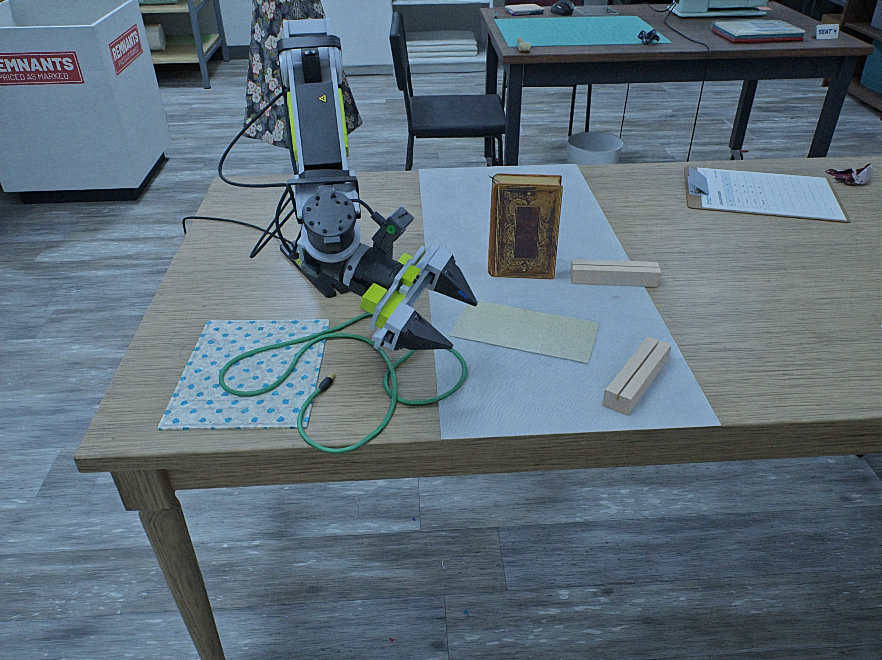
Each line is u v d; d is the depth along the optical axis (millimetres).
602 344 1095
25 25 3347
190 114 4314
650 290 1223
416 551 1692
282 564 1664
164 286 1246
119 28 3097
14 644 1506
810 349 1082
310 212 816
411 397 997
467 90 4667
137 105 3270
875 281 1241
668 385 1013
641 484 1859
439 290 943
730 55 2547
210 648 1244
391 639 1507
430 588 1609
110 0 3309
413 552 1689
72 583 1627
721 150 3769
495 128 2772
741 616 1546
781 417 958
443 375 1035
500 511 1789
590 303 1189
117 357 2325
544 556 1677
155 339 1116
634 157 3698
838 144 3827
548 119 4190
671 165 1673
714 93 4574
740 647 1488
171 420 957
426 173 1643
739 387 1010
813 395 994
